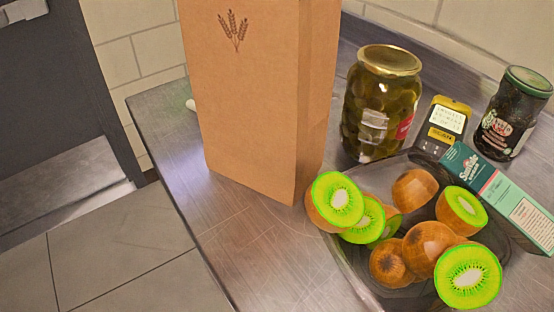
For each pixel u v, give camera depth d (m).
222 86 0.321
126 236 1.342
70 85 1.130
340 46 0.769
